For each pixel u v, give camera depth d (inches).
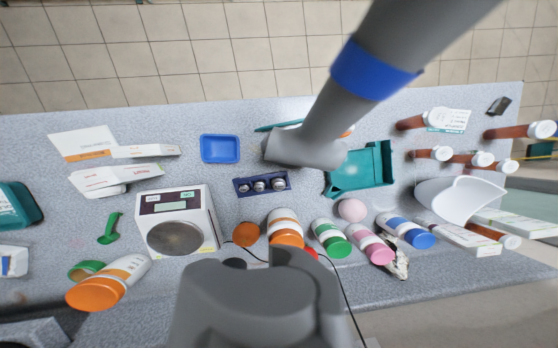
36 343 8.98
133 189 11.22
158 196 10.38
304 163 6.84
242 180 11.06
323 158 6.53
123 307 12.46
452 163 13.31
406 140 12.43
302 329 2.05
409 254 15.10
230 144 11.08
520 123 52.49
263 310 2.18
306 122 4.86
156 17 36.71
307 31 40.35
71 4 34.73
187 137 10.79
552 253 14.48
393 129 12.11
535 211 26.46
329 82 3.34
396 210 13.84
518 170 45.37
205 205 10.47
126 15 36.09
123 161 10.74
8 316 12.47
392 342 9.14
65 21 35.28
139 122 10.30
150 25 36.94
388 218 12.65
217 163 11.39
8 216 10.60
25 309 12.51
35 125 9.77
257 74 41.48
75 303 9.54
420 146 12.66
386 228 12.49
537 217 24.62
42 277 12.05
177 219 10.28
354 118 3.85
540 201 29.89
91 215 11.35
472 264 13.44
